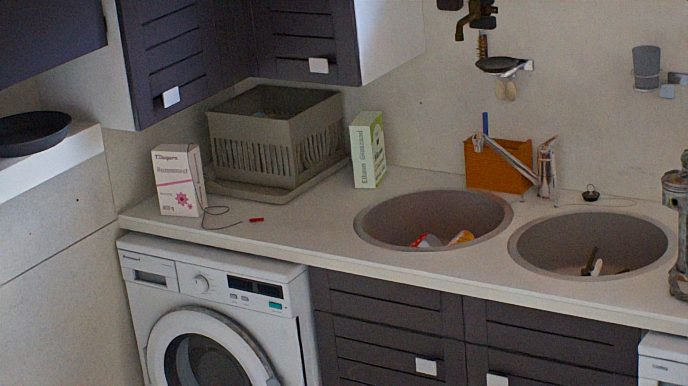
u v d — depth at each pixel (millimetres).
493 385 2995
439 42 3432
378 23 3239
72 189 3358
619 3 3097
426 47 3461
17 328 3247
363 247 3157
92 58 3042
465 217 3454
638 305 2729
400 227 3468
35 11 2764
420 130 3577
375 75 3259
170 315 3431
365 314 3175
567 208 3258
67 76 3116
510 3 3267
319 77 3257
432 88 3501
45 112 3107
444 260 3041
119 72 3008
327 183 3587
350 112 3690
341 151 3697
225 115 3563
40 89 3191
